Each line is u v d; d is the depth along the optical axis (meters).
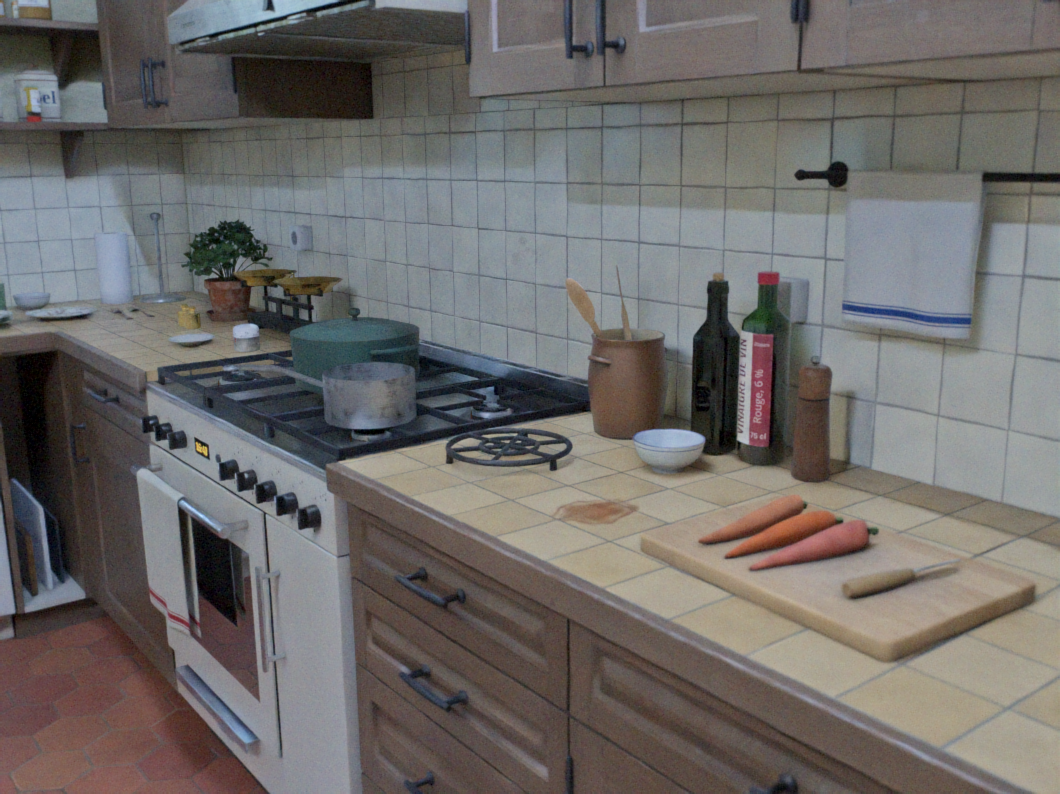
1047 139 1.301
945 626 1.022
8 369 3.403
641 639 1.086
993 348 1.396
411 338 2.094
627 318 1.818
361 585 1.665
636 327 1.942
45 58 3.345
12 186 3.344
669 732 1.134
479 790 1.477
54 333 2.891
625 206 1.919
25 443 3.474
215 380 2.388
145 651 2.742
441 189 2.392
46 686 2.803
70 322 3.065
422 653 1.550
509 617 1.341
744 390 1.590
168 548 2.153
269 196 3.133
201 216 3.593
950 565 1.154
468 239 2.335
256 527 1.928
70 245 3.478
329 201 2.834
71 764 2.442
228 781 2.369
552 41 1.501
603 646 1.192
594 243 2.001
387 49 2.257
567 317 2.098
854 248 1.482
